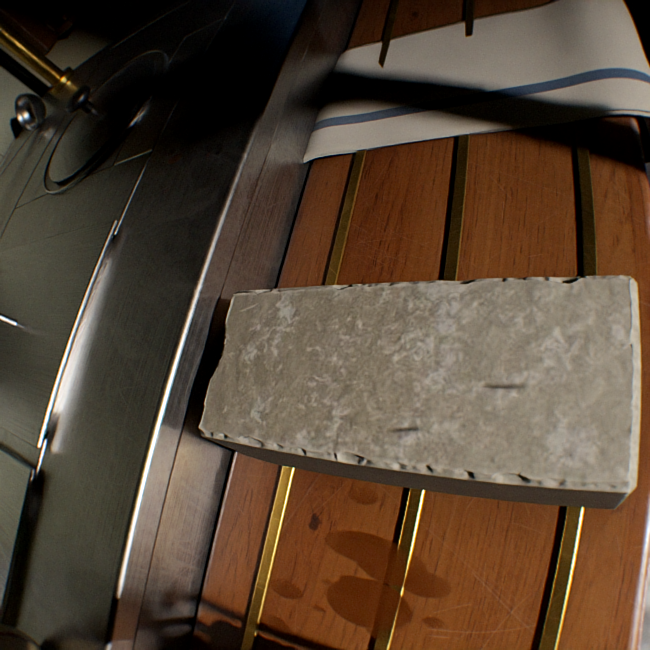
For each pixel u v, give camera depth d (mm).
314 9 352
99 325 299
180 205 303
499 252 260
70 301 319
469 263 267
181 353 251
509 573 193
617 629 159
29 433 287
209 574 271
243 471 289
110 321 294
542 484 148
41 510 263
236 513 279
